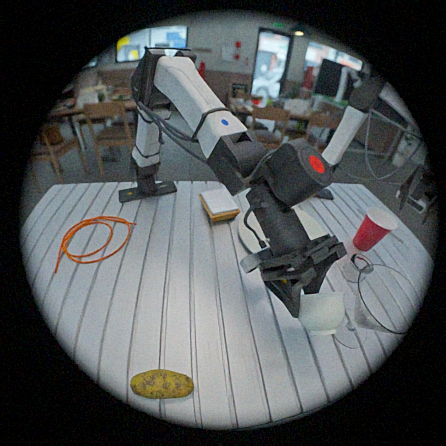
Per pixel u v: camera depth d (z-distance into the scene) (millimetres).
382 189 2462
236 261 480
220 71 4440
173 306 367
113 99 1795
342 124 541
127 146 2662
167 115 397
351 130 528
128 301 362
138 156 496
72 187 631
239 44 4018
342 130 549
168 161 2384
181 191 670
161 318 347
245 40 3995
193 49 3997
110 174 2035
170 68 262
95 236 477
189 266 442
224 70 4435
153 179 608
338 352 330
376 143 3627
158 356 296
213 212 525
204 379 278
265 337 339
